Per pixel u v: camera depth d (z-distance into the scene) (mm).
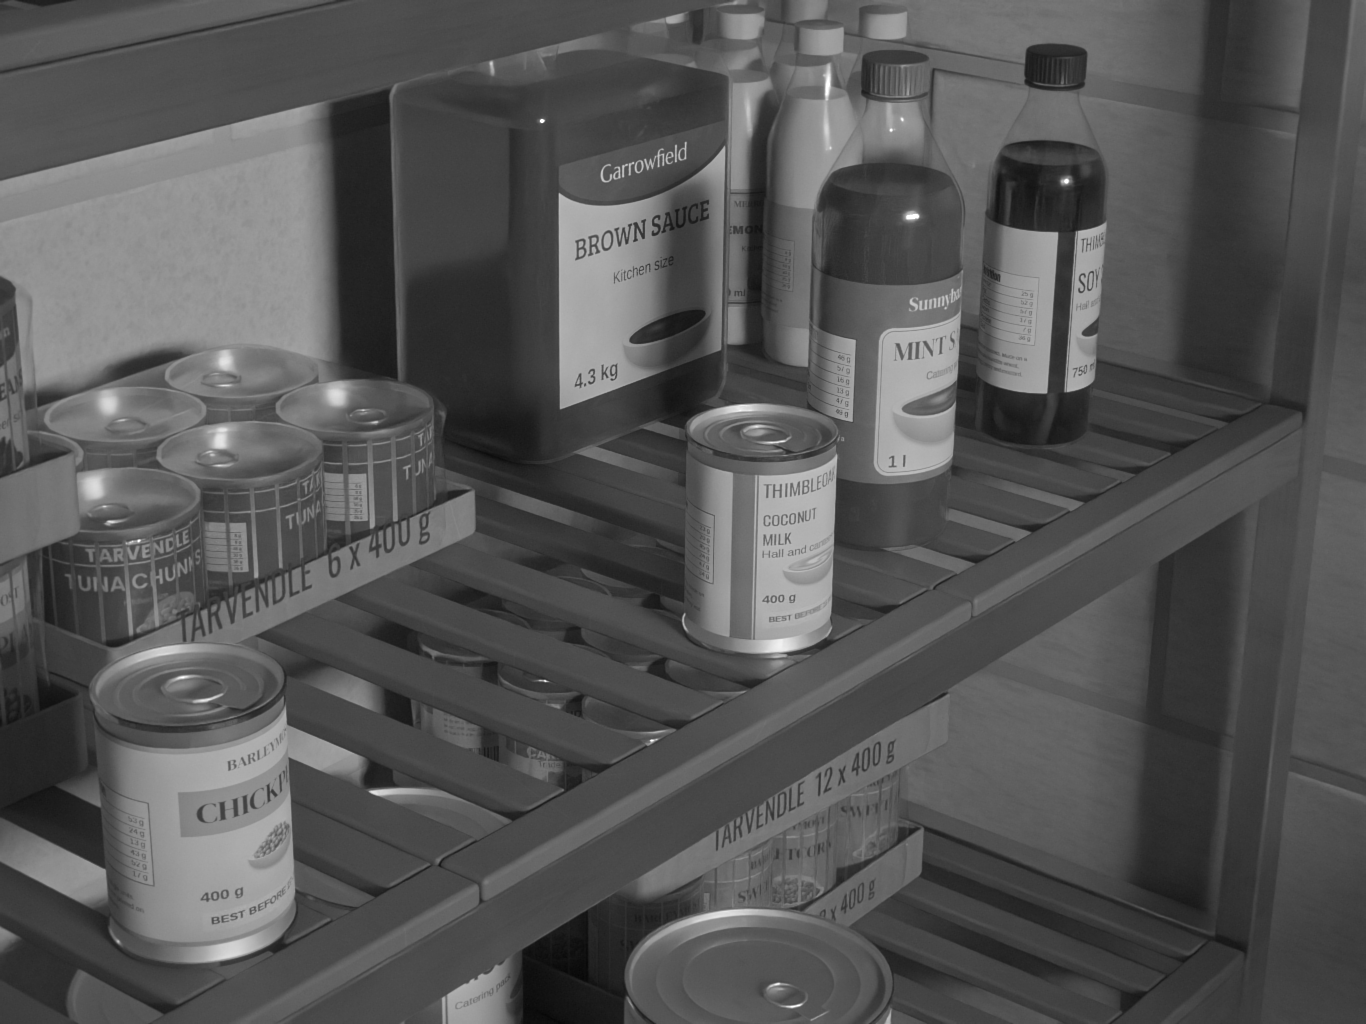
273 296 1671
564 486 1564
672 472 2055
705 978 1537
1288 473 1706
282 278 1673
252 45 921
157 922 1069
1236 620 1853
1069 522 1522
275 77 933
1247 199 1754
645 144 1574
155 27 884
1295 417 1691
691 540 1351
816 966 1551
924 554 2013
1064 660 1959
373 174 1714
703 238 1639
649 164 1582
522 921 1173
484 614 1396
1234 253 1772
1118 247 1827
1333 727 1829
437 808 1719
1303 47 1697
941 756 2060
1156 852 1956
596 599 1416
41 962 1658
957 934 2104
